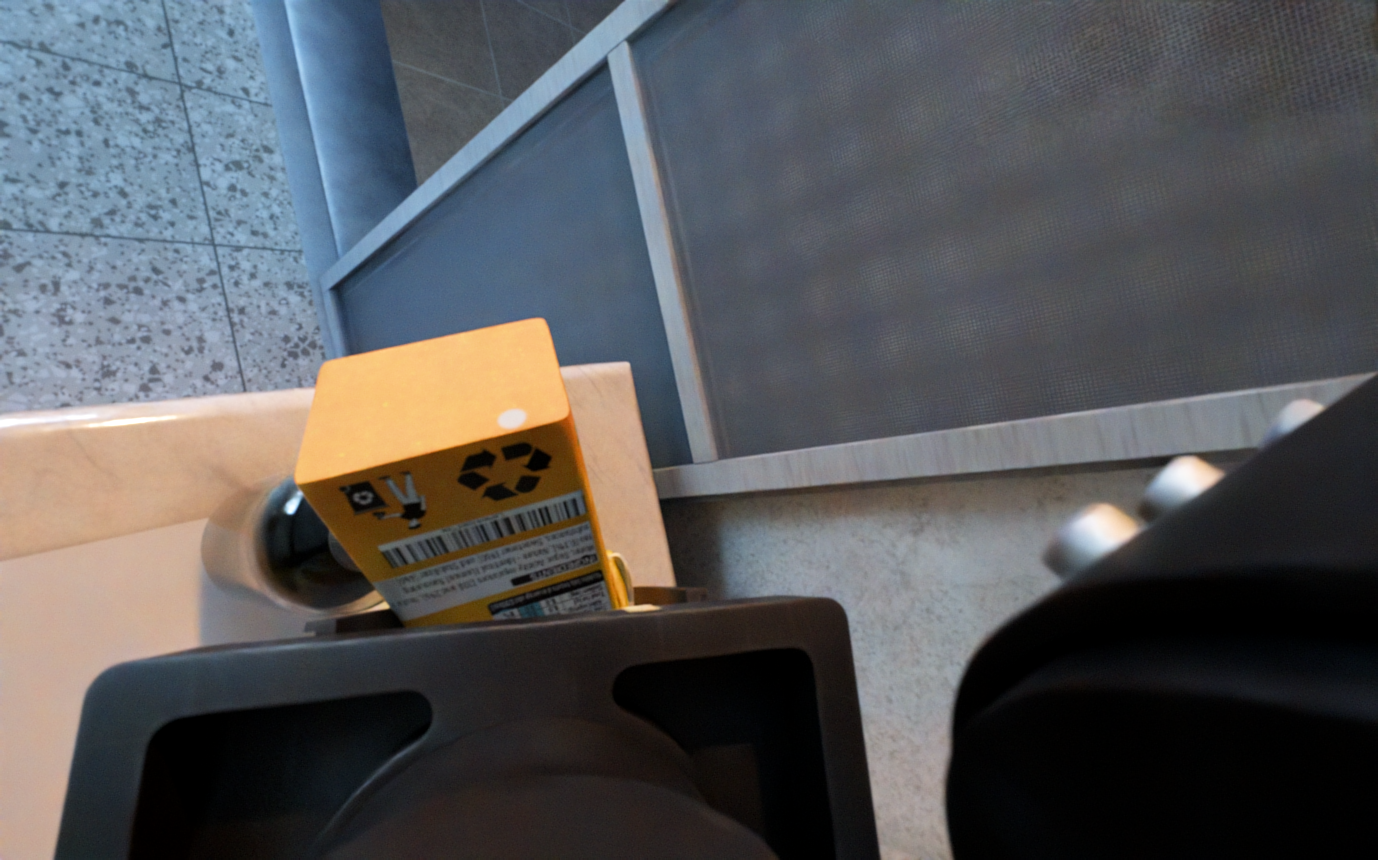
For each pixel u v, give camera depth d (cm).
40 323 86.5
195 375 99.3
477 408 11.7
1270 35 31.2
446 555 12.7
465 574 13.3
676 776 7.0
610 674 8.2
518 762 5.8
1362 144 29.8
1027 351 40.4
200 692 7.0
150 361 95.2
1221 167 33.2
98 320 91.3
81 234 91.4
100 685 6.8
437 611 13.9
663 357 61.8
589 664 8.2
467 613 14.3
